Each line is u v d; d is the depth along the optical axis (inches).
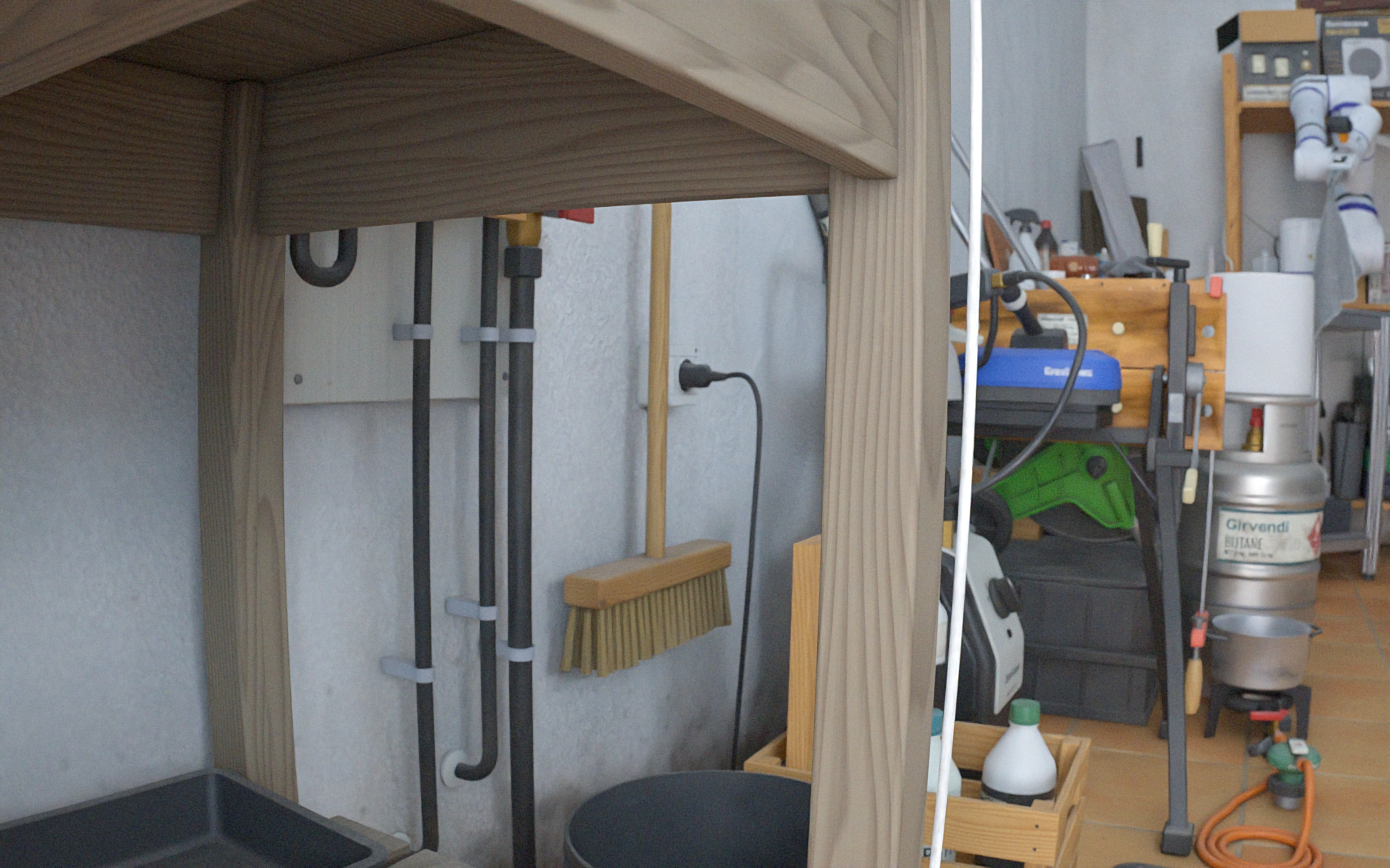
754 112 14.09
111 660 27.93
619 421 51.14
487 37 24.29
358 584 36.76
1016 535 92.45
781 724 69.54
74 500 26.91
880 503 19.35
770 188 20.94
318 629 35.17
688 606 51.38
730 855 41.90
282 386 29.76
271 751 29.55
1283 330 75.84
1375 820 53.73
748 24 13.57
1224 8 156.72
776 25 14.30
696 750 59.39
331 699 35.74
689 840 41.76
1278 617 72.84
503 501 43.81
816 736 20.13
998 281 57.77
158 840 25.32
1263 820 55.43
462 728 41.90
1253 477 75.81
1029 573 77.30
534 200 23.74
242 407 28.50
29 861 22.17
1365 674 82.63
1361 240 118.50
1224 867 49.27
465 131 24.68
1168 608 57.65
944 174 19.81
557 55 23.32
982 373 62.56
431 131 25.21
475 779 40.44
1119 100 166.31
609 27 10.83
